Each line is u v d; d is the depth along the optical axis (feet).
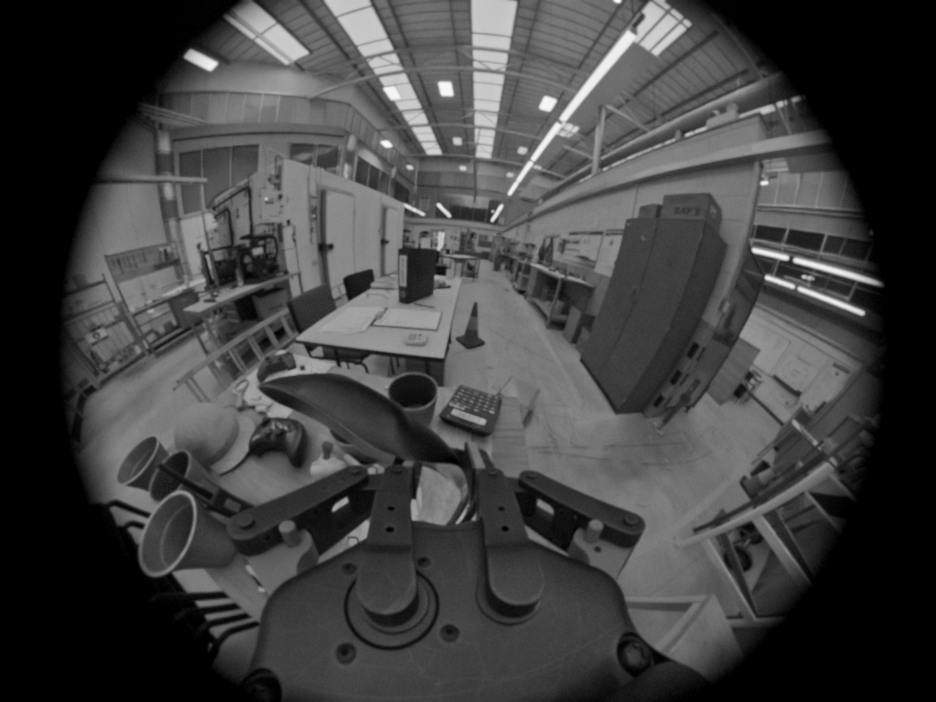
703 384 3.796
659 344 3.291
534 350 7.425
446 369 5.659
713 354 3.081
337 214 7.450
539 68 6.023
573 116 7.193
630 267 4.302
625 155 9.311
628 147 8.230
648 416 4.338
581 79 5.807
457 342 7.154
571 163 25.902
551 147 13.083
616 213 5.980
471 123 18.977
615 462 3.215
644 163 3.490
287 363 1.341
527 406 3.924
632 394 4.148
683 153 1.801
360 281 4.734
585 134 15.089
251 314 4.850
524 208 41.172
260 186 3.340
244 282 3.757
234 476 0.452
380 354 2.028
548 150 13.895
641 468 2.956
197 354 3.000
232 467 0.471
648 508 2.062
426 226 44.418
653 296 3.494
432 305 3.480
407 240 27.402
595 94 4.180
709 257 1.964
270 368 1.253
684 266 2.419
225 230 3.604
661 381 3.921
